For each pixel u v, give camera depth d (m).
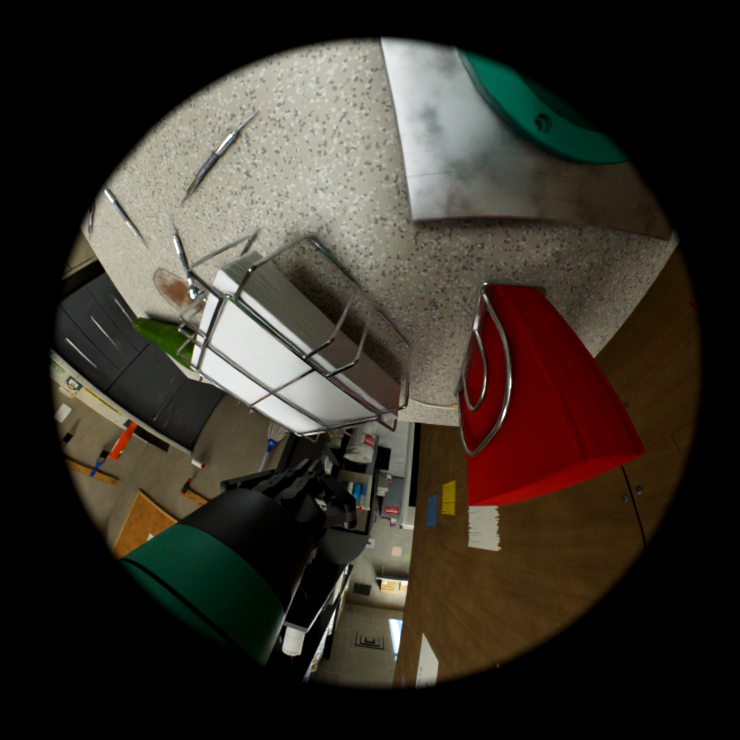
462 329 0.164
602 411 0.051
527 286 0.119
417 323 0.168
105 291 0.499
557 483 0.065
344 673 0.814
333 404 0.165
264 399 0.186
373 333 0.184
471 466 0.158
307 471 0.181
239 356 0.137
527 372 0.083
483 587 0.245
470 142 0.061
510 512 0.269
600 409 0.052
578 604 0.083
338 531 1.890
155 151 0.064
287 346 0.113
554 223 0.086
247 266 0.095
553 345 0.078
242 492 0.091
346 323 0.180
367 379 0.149
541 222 0.089
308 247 0.130
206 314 0.107
